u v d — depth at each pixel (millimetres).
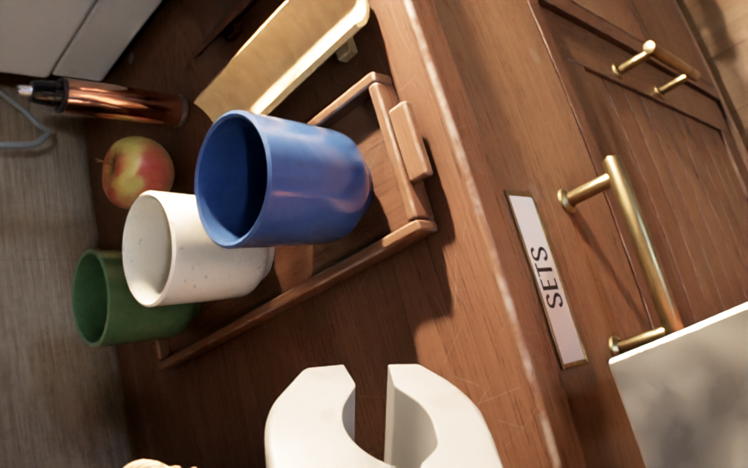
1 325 594
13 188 651
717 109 903
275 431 206
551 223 417
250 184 398
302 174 340
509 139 422
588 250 438
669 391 253
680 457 248
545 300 377
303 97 448
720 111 913
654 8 854
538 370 327
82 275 506
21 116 685
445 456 195
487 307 341
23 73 596
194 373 542
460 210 355
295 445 199
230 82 479
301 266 437
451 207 359
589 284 421
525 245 383
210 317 514
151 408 595
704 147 787
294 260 442
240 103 482
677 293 547
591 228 454
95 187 690
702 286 597
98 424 620
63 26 552
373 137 393
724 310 620
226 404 508
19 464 557
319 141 358
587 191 426
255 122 336
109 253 479
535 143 445
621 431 382
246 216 389
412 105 380
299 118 451
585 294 413
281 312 456
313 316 437
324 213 357
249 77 469
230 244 349
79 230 684
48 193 676
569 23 605
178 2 574
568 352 373
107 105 502
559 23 587
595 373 386
